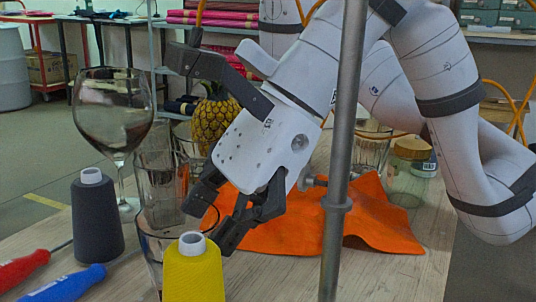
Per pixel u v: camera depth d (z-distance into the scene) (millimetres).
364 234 559
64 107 4132
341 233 349
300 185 345
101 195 493
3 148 3102
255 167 431
